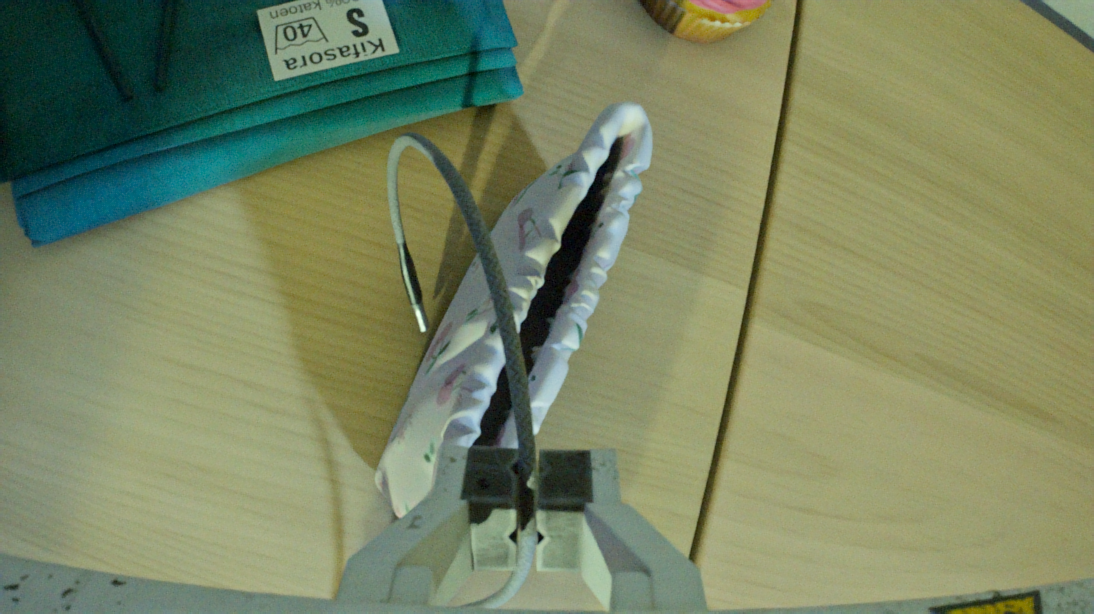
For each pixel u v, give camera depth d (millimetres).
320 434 265
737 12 316
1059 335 364
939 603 95
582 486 131
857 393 322
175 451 250
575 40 327
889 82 369
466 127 305
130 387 251
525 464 134
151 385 253
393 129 297
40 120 238
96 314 253
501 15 296
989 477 331
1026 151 388
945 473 325
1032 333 358
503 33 294
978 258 358
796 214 334
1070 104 412
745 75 345
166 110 250
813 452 310
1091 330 372
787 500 302
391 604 97
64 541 233
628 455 290
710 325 311
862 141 354
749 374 310
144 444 248
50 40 245
